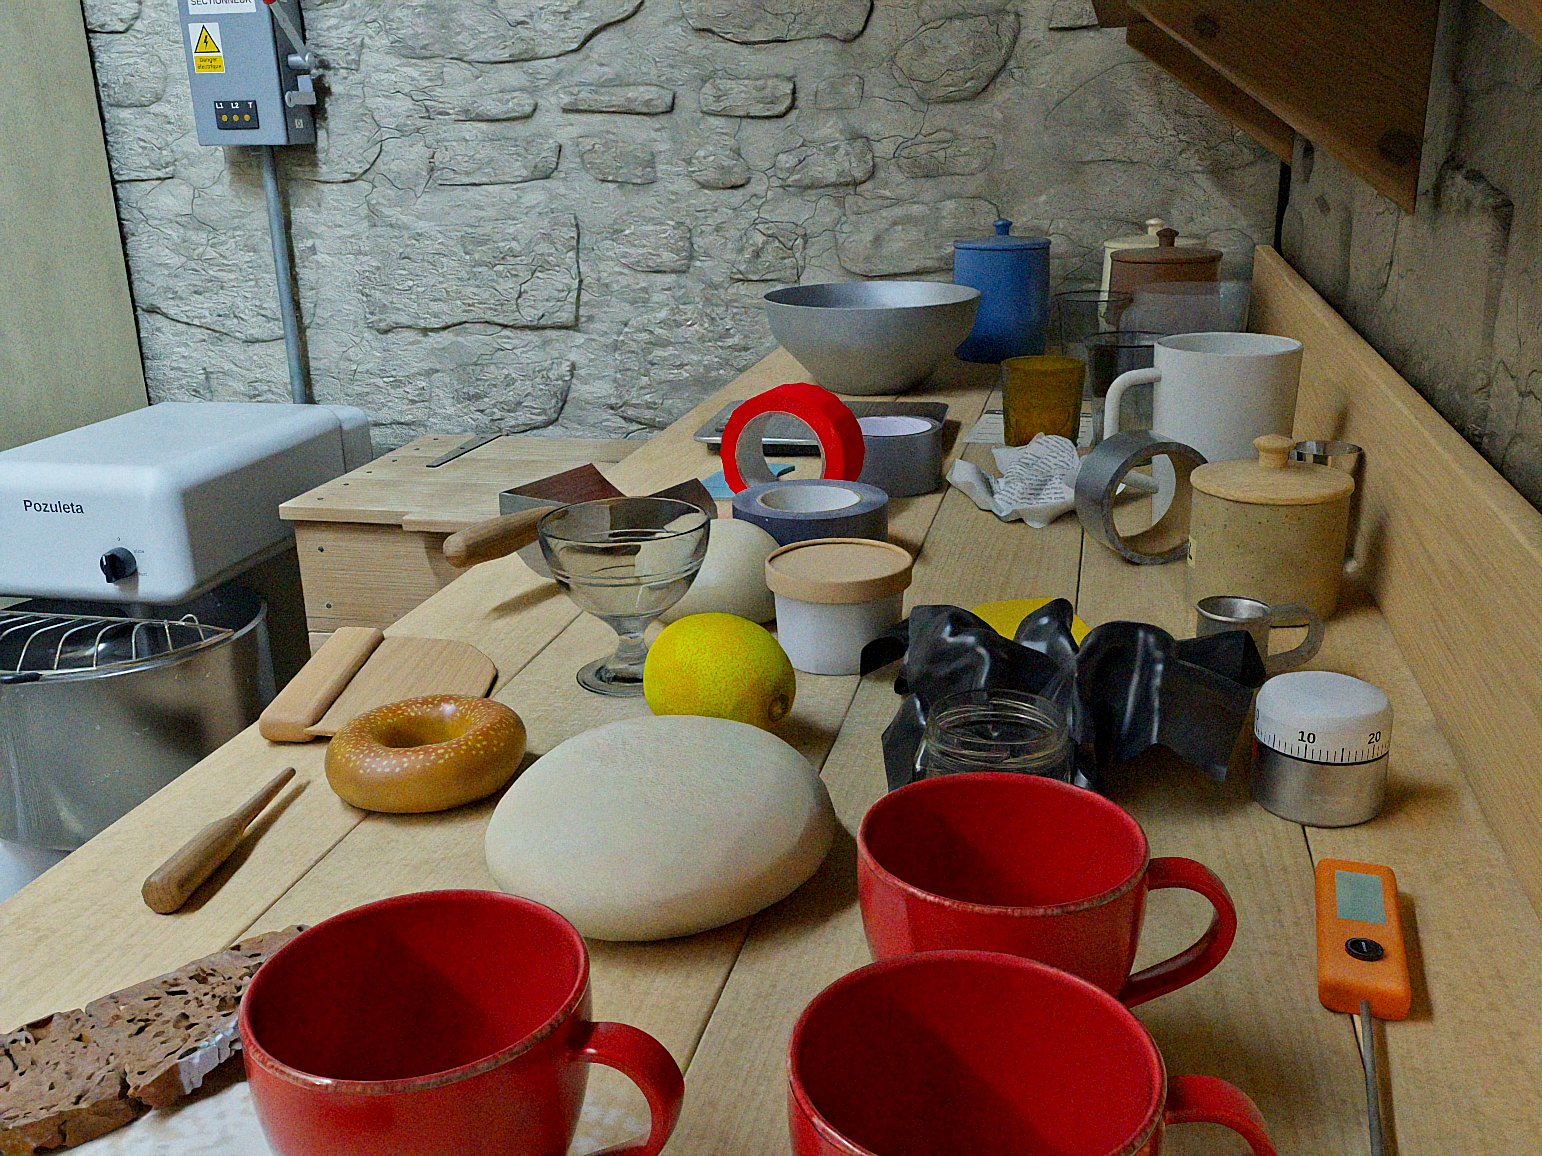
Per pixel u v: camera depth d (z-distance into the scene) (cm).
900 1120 43.3
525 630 98.2
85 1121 49.8
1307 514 92.2
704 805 60.6
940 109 205.6
